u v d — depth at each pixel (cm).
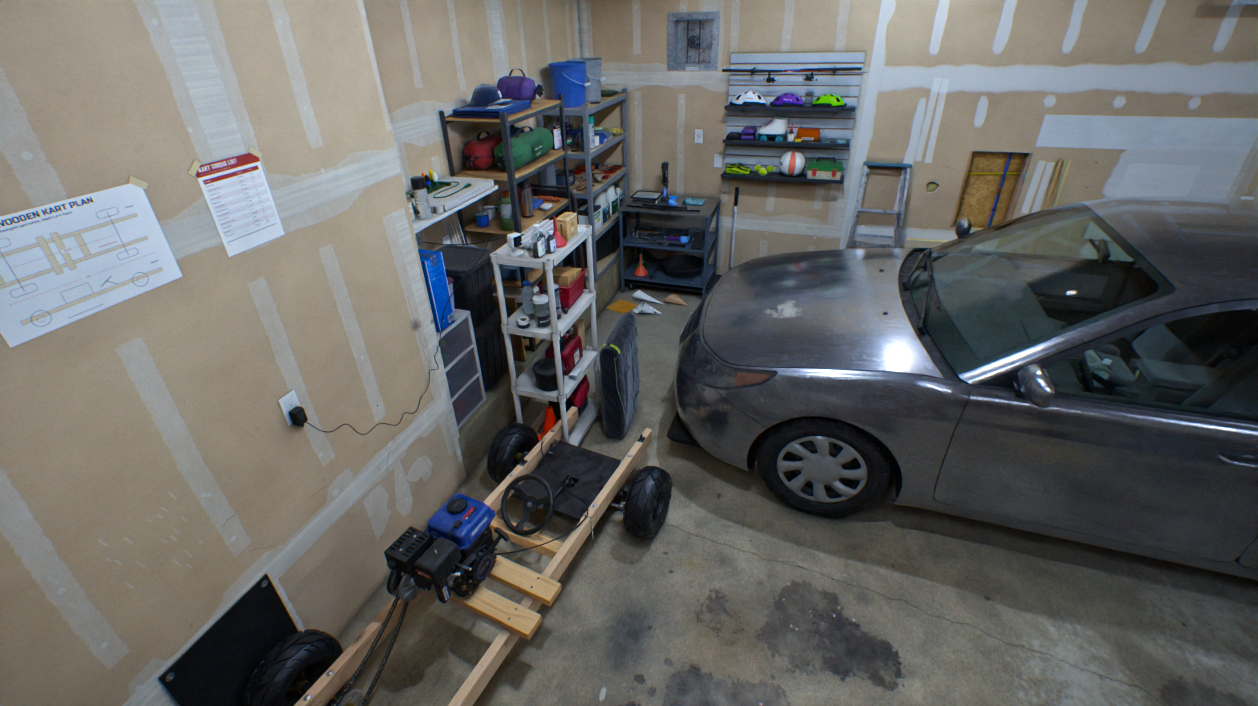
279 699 202.2
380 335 247.9
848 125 451.1
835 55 431.3
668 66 476.7
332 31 202.9
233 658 200.0
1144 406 220.8
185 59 159.1
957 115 424.9
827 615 250.7
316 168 204.8
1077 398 227.3
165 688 179.6
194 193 166.5
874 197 471.7
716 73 467.1
